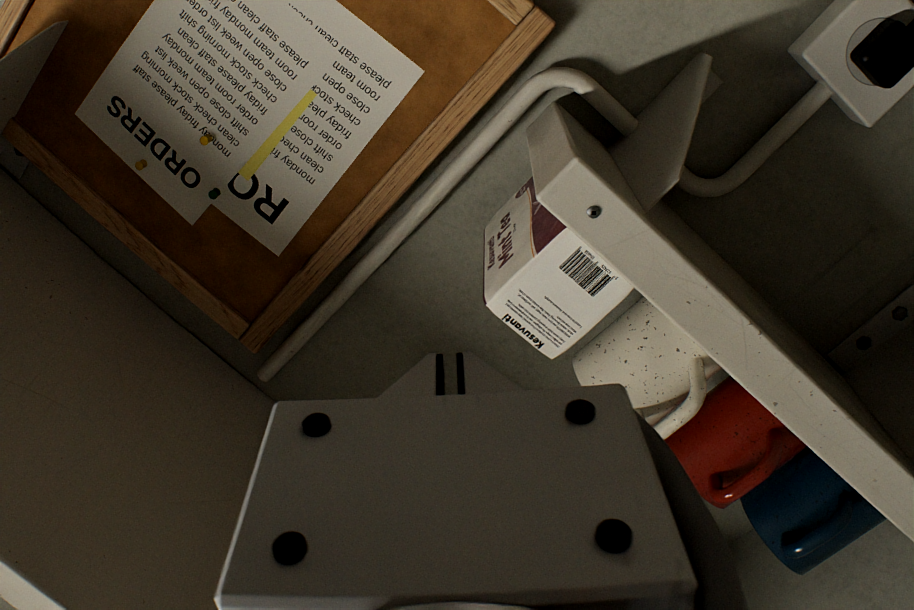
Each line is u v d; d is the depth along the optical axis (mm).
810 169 510
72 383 501
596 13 502
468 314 593
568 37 510
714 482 449
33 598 374
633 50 505
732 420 461
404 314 602
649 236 371
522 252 423
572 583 96
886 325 534
